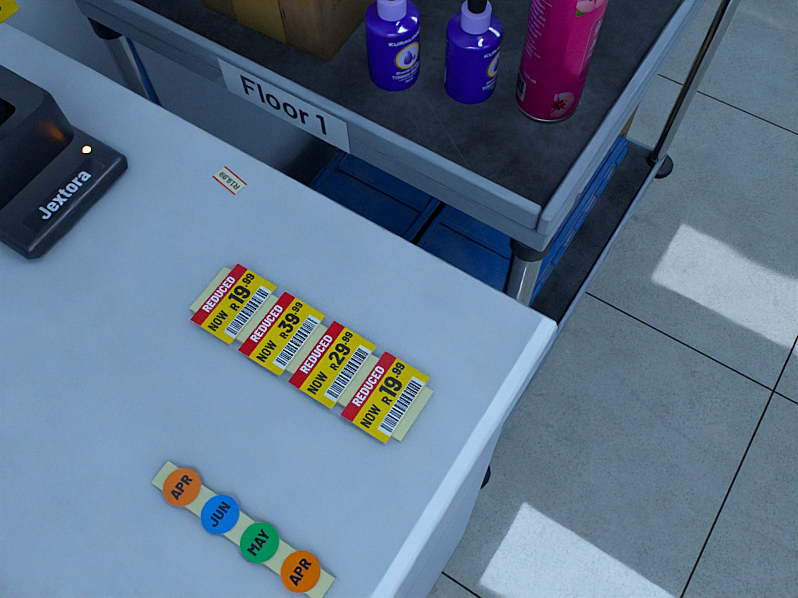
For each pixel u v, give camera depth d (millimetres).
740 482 1273
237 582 368
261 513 383
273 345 420
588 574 1211
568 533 1240
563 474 1285
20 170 452
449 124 544
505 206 496
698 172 1566
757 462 1288
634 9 593
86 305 439
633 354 1383
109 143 493
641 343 1392
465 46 502
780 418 1322
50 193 459
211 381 416
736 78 1680
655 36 579
